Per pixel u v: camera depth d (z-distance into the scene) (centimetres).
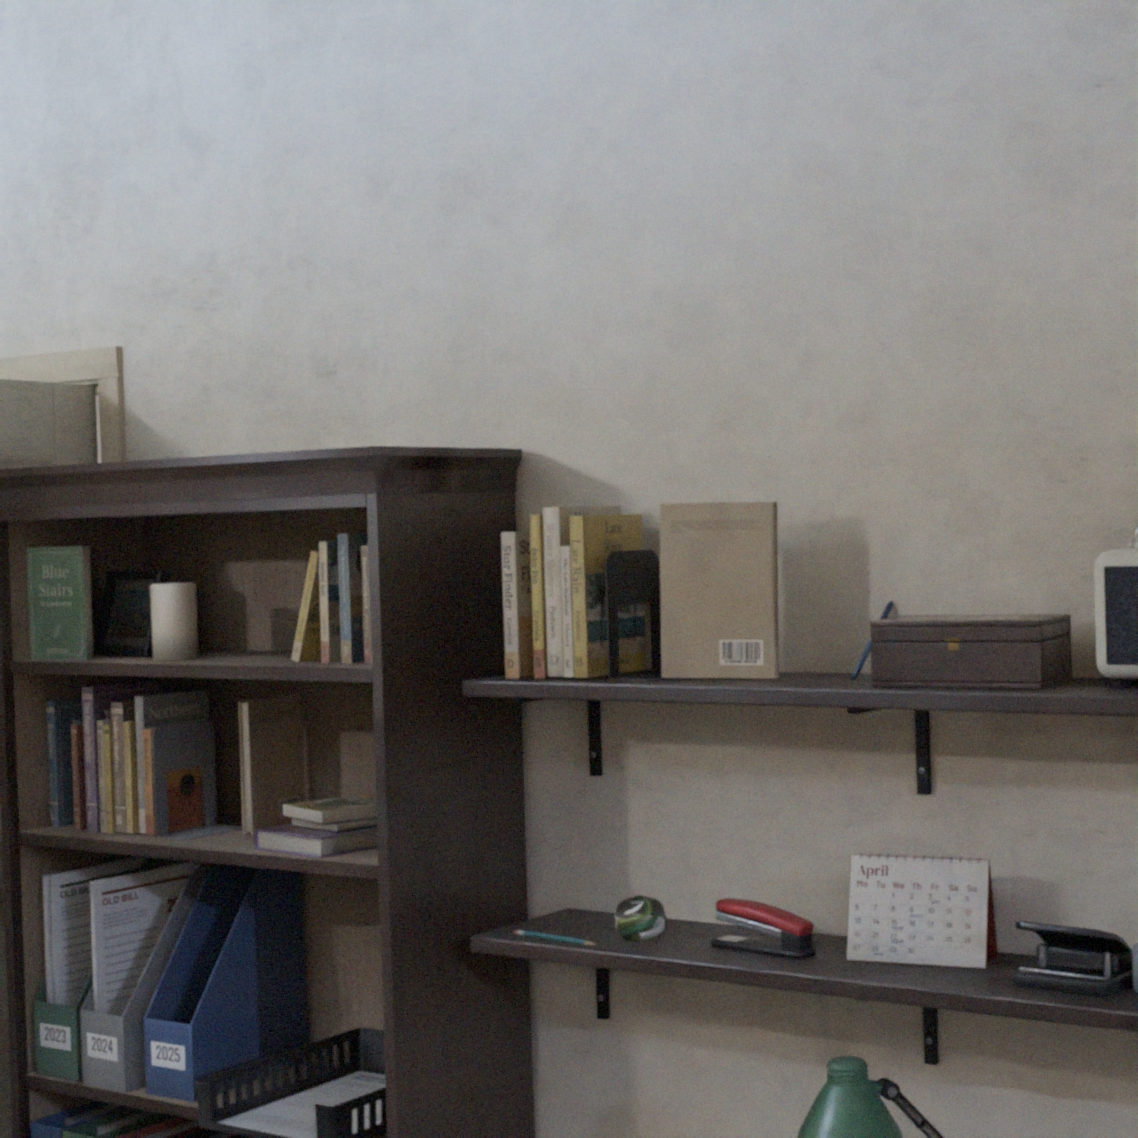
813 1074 270.5
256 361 323.7
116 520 331.2
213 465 283.3
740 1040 276.8
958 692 232.4
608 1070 289.5
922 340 257.8
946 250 255.5
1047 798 250.4
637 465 283.0
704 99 274.8
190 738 310.0
